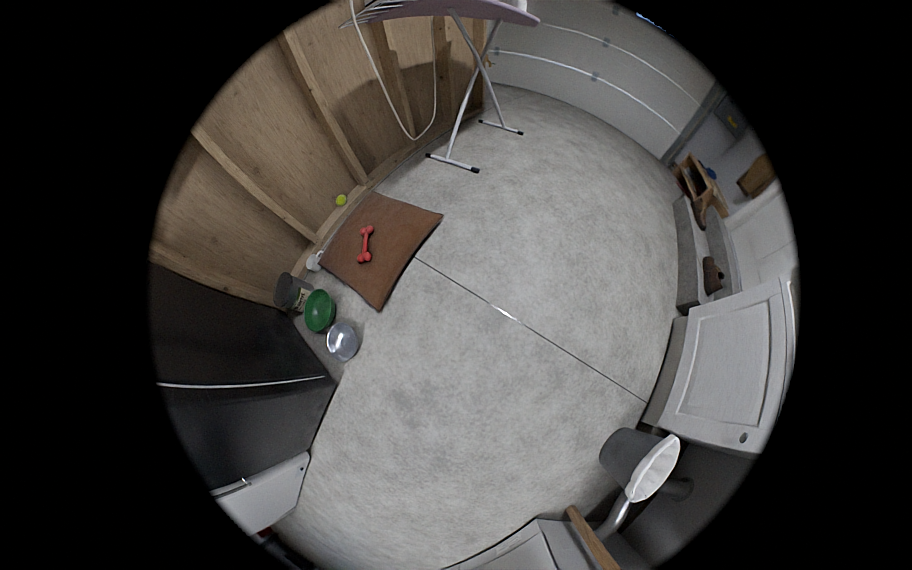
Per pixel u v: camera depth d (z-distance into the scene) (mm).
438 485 502
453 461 537
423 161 876
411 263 721
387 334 656
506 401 598
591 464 502
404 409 589
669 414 365
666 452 277
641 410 549
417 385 612
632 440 407
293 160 388
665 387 504
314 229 716
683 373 404
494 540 383
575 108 1214
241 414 137
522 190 811
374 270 619
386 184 838
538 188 817
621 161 948
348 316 672
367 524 380
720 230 436
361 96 414
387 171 846
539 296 686
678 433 271
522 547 271
